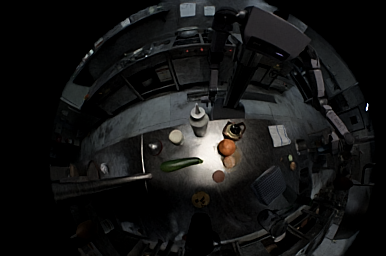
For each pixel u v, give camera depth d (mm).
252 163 459
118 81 584
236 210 435
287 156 482
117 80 556
